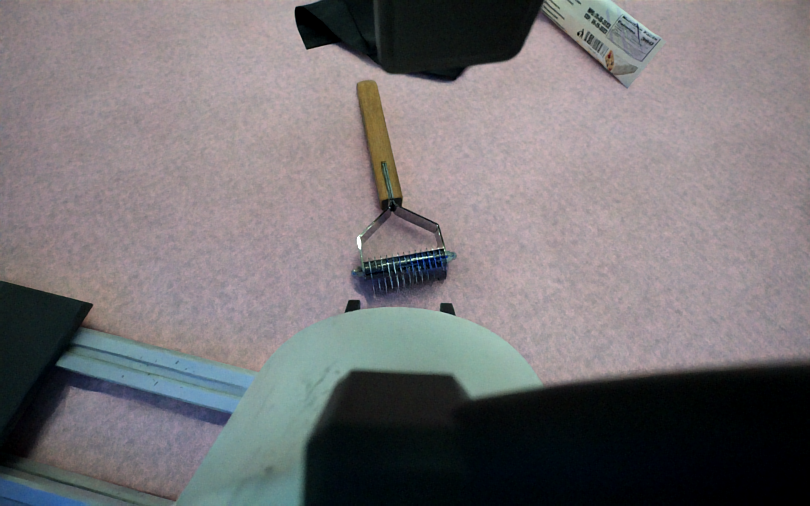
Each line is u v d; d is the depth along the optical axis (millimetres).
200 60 283
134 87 266
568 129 263
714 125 271
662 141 261
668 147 259
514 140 256
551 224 224
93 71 273
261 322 189
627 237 222
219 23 306
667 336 194
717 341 193
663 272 212
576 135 261
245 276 200
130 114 254
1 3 307
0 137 239
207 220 216
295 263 205
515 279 206
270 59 287
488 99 275
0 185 222
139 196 222
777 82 298
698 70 302
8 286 166
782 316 202
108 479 155
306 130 253
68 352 160
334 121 258
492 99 275
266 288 197
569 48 309
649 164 251
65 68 273
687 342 192
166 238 209
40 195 220
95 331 176
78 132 244
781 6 354
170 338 183
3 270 196
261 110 260
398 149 248
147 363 159
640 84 290
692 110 278
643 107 278
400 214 211
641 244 220
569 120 268
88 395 169
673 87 290
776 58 314
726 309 202
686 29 329
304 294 197
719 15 342
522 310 197
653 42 253
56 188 222
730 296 206
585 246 218
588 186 239
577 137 260
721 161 254
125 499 145
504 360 64
